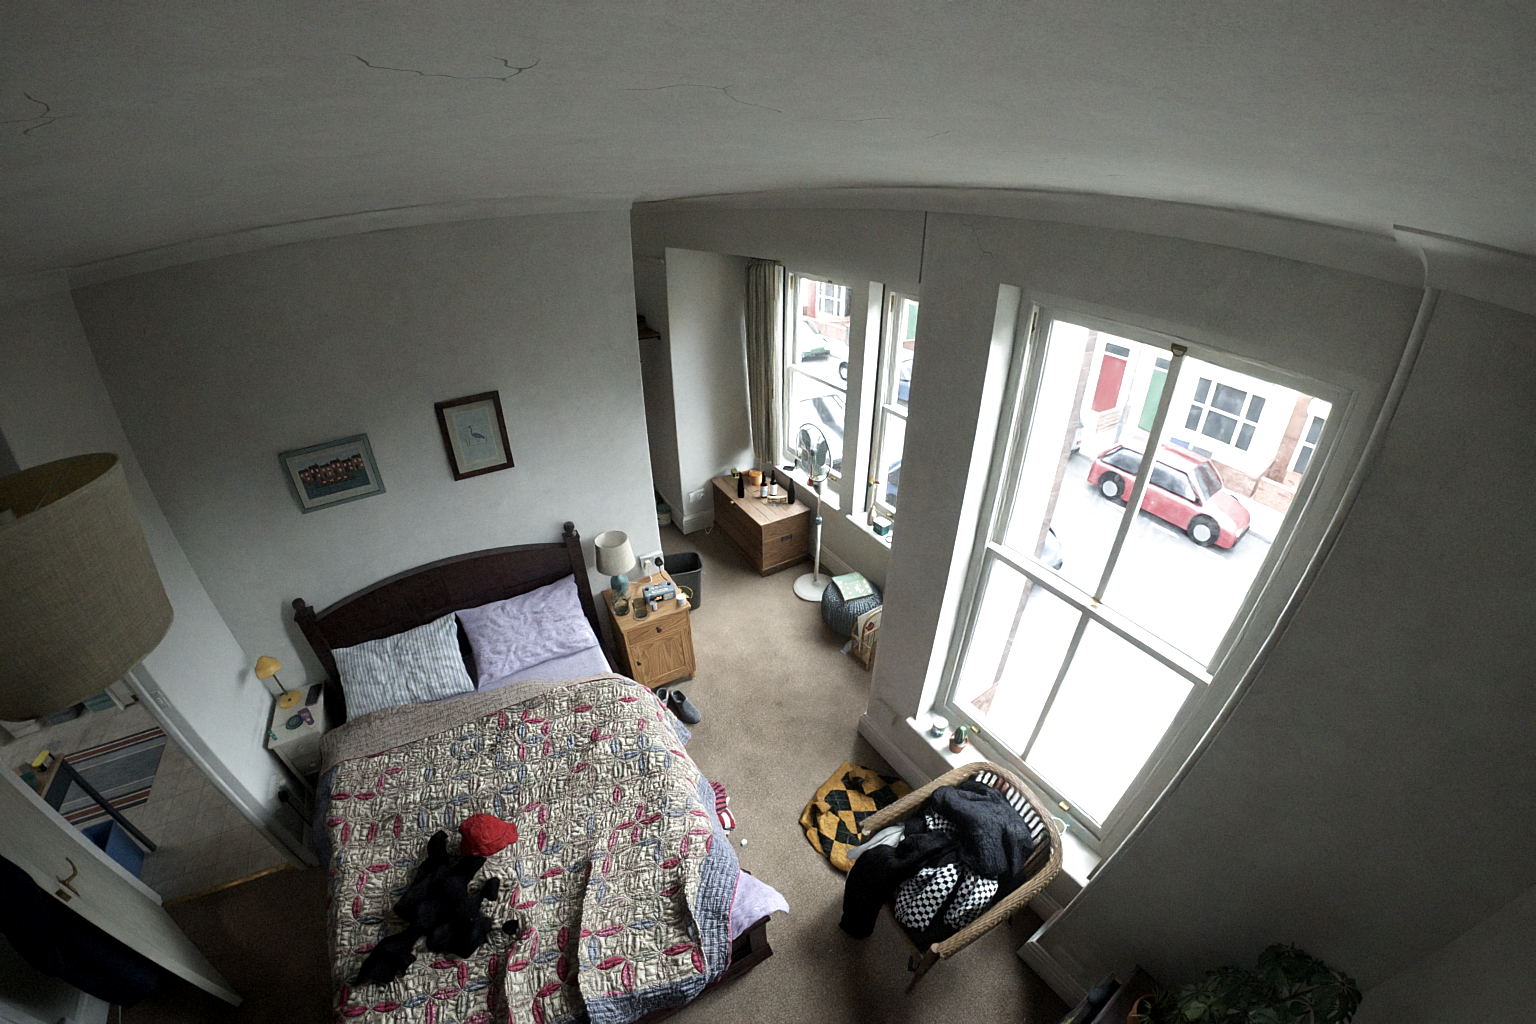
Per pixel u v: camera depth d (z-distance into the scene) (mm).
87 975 817
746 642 3636
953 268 1689
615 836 1810
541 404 2483
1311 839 913
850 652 3587
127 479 1384
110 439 1310
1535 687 543
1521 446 534
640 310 4404
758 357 4193
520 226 2087
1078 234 1304
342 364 1875
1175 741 1526
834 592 3656
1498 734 595
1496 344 538
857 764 2811
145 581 547
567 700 2301
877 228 1919
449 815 1768
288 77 251
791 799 2608
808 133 714
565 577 2854
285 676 2146
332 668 2214
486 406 2313
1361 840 816
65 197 338
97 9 105
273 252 1550
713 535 4803
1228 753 1076
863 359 3409
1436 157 267
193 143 325
